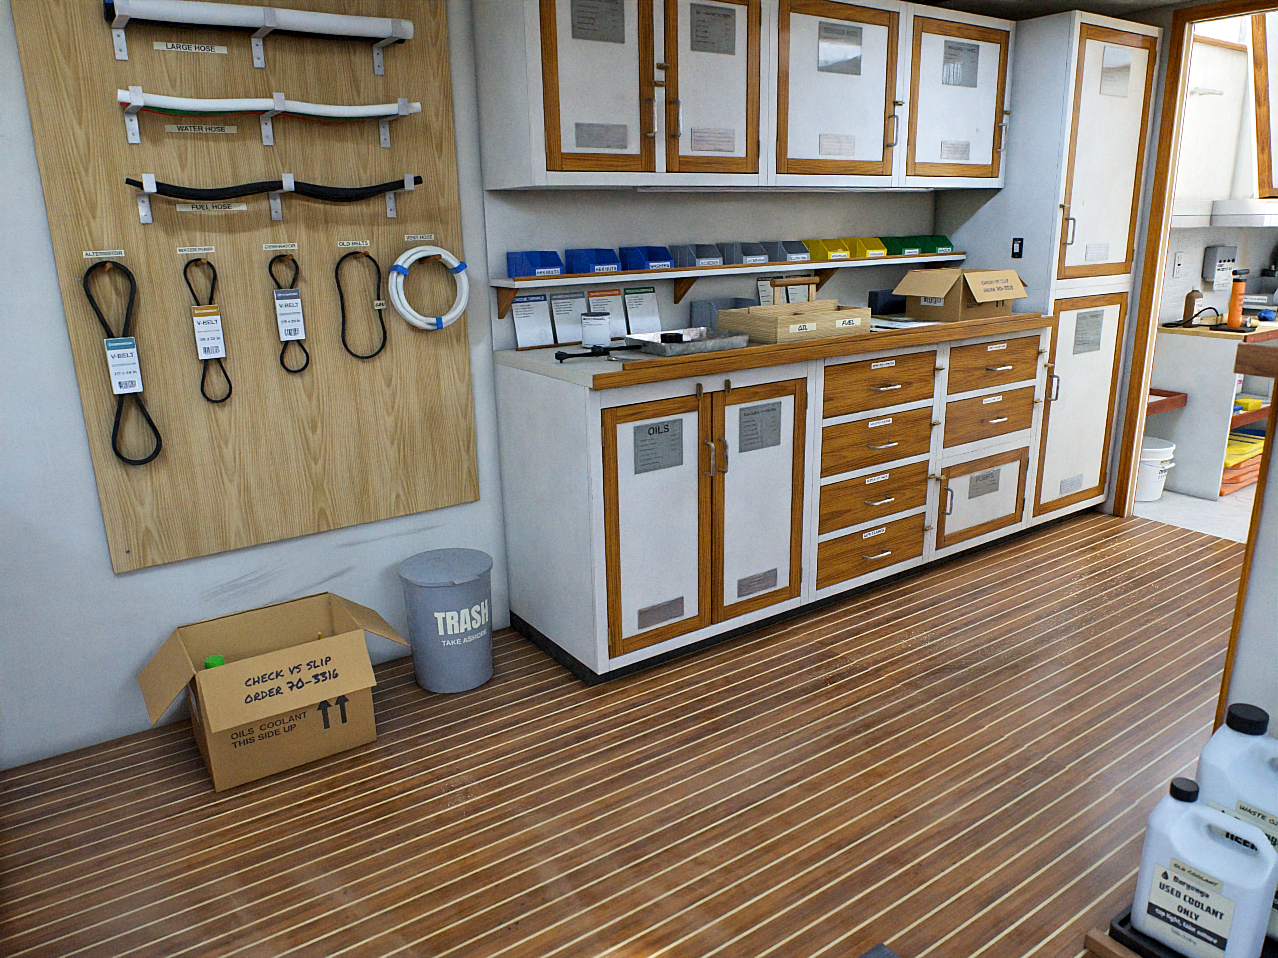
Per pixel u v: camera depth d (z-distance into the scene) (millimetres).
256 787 2126
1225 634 2778
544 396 2484
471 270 2618
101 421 2154
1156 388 4176
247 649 2364
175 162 2124
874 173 3003
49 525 2152
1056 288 3341
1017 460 3445
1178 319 4293
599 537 2402
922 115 3078
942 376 3071
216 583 2402
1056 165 3217
